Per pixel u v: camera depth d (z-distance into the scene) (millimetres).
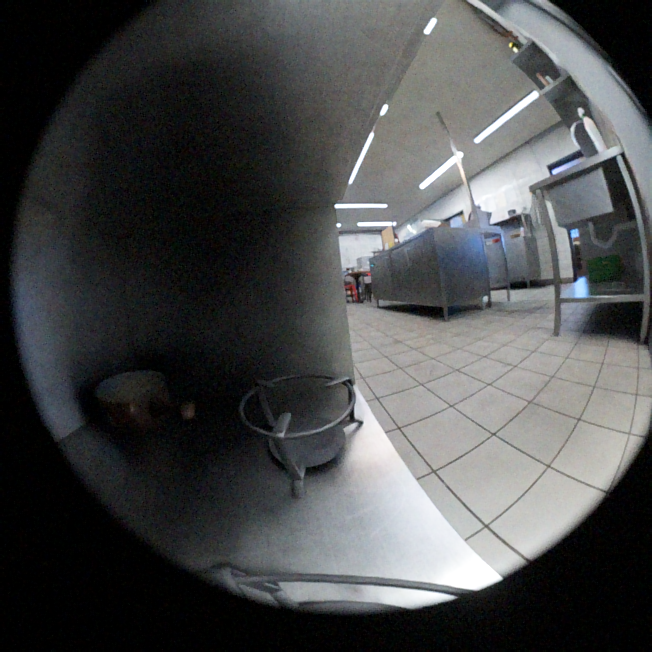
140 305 352
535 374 459
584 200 433
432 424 434
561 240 1899
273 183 338
